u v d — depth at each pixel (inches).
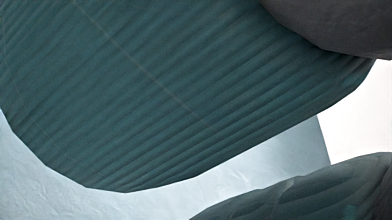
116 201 6.10
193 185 5.30
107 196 6.15
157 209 5.79
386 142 3.55
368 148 3.63
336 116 3.64
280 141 4.47
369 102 3.47
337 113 3.62
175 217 5.69
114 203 6.14
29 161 6.64
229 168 4.93
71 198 6.56
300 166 4.49
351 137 3.66
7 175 7.09
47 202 6.90
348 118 3.60
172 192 5.52
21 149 6.60
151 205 5.81
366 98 3.46
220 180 5.07
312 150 4.35
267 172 4.71
